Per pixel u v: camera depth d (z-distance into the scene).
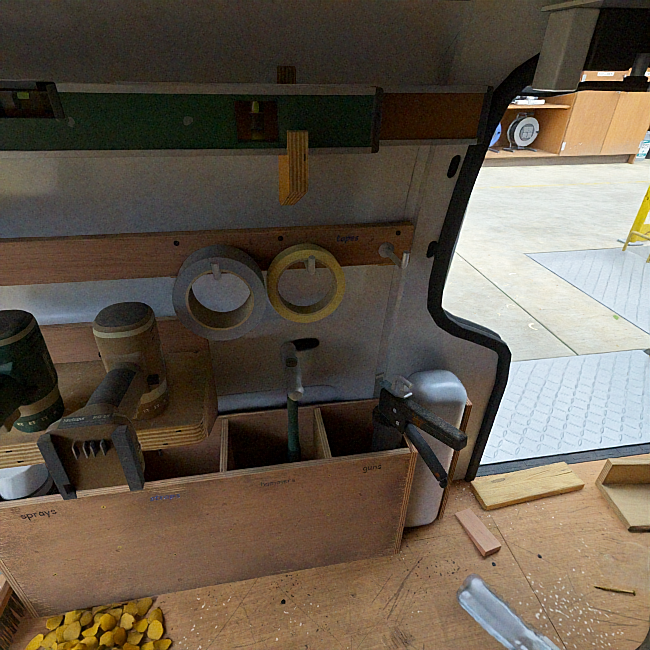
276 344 0.706
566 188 3.524
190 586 0.789
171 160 0.510
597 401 1.254
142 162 0.506
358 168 0.554
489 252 2.279
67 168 0.498
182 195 0.545
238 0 0.384
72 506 0.628
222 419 0.767
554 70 0.414
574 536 0.897
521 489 0.973
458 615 0.765
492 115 0.475
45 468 0.670
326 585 0.804
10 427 0.445
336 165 0.549
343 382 0.790
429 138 0.446
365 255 0.578
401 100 0.422
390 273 0.648
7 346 0.432
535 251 2.299
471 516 0.925
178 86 0.348
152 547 0.710
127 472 0.367
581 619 0.764
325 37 0.416
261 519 0.722
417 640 0.731
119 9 0.375
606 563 0.850
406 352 0.751
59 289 0.605
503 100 0.465
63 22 0.376
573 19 0.389
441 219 0.582
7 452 0.488
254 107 0.374
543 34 0.432
